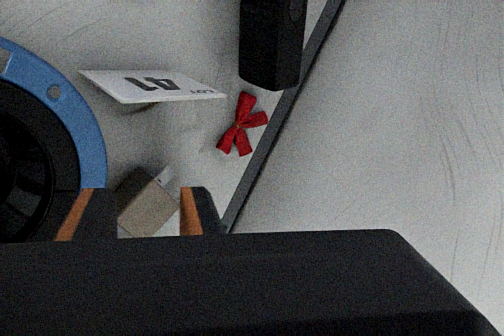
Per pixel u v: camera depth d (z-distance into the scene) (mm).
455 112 414
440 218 400
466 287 374
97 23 330
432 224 403
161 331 51
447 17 443
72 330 50
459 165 400
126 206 371
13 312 52
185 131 415
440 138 417
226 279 61
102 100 354
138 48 356
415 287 63
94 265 62
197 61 395
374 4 503
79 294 56
